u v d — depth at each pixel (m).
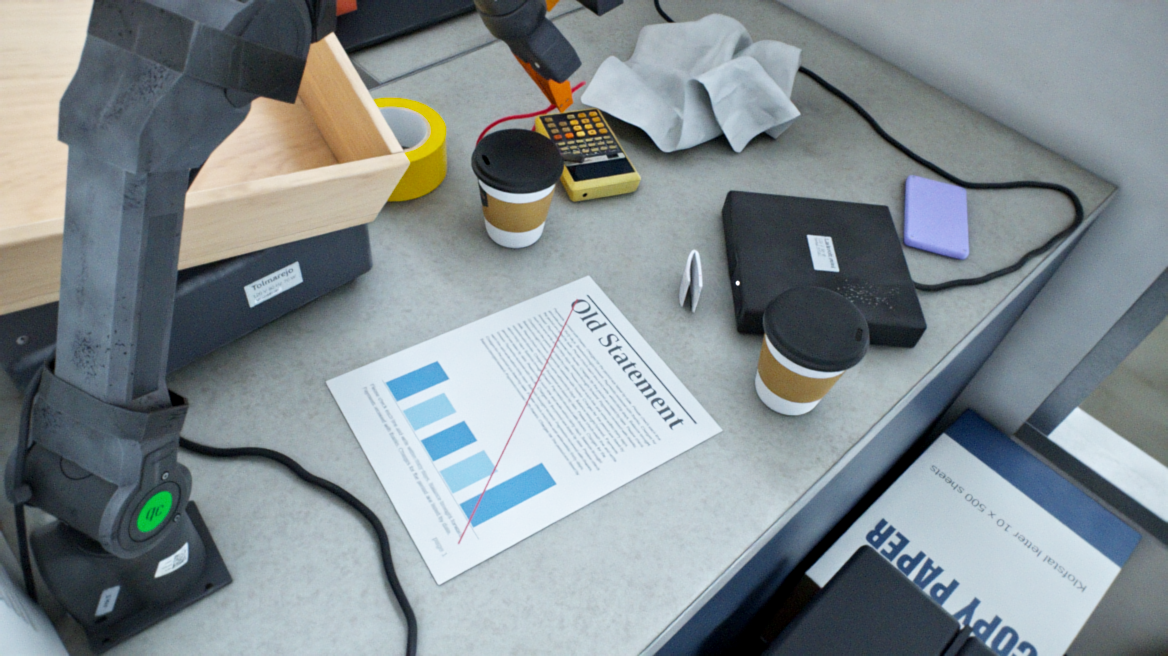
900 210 0.950
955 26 1.078
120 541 0.472
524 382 0.734
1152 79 0.944
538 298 0.802
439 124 0.885
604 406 0.726
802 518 0.786
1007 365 1.271
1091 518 1.226
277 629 0.575
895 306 0.793
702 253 0.869
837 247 0.841
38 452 0.479
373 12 1.083
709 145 0.994
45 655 0.465
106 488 0.468
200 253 0.603
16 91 0.588
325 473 0.657
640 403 0.732
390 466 0.666
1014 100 1.069
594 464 0.686
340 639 0.575
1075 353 1.178
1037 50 1.019
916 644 0.854
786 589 1.330
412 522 0.636
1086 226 1.024
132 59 0.399
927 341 0.819
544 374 0.742
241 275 0.670
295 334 0.745
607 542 0.643
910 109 1.092
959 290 0.872
